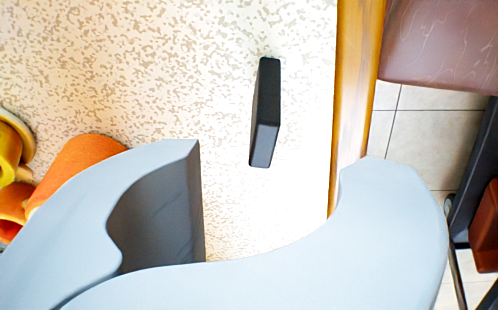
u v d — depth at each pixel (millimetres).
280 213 391
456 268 1464
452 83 614
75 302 67
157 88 289
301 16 246
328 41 257
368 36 253
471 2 511
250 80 282
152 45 264
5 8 245
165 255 125
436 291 73
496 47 558
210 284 72
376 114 1323
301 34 255
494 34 542
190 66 275
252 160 253
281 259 78
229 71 277
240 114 304
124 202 100
